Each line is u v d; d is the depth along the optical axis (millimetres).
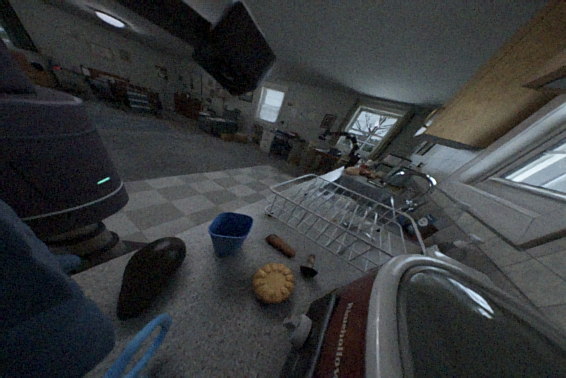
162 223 1156
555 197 403
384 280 127
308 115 3633
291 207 481
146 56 4855
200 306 195
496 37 939
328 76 2471
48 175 255
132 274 169
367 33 1245
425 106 2460
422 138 1058
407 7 925
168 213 1260
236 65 56
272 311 212
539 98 622
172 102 6131
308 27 1401
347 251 368
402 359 83
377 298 112
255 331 188
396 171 1064
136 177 1573
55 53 3762
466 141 778
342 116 3254
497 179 621
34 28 3407
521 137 618
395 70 1670
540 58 587
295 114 3800
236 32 51
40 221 280
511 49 611
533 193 473
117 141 2205
